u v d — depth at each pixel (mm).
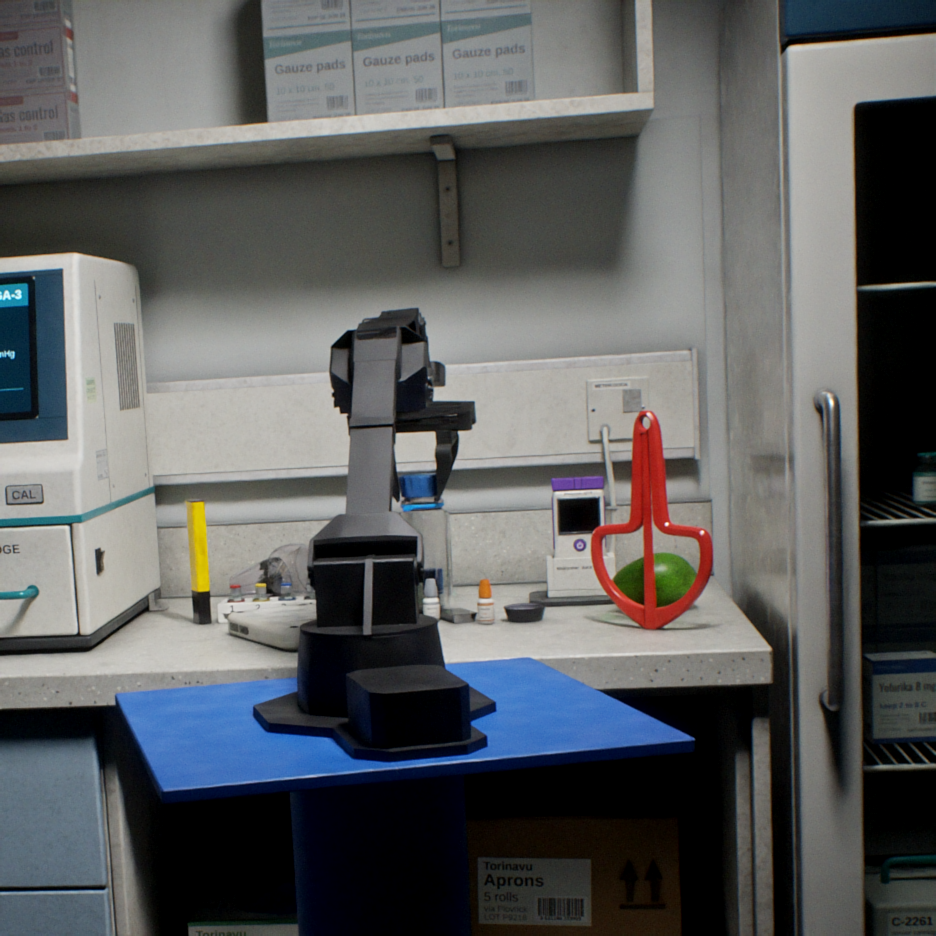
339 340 1819
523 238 2402
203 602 2256
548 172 2385
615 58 2355
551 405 2394
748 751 1911
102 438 2188
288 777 1402
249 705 1700
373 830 1563
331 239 2439
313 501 2498
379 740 1440
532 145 2382
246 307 2470
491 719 1569
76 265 2103
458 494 2467
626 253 2386
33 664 2038
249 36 2419
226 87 2434
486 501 2463
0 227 2503
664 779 2234
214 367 2489
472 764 1422
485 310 2424
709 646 1882
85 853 2018
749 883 1932
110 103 2460
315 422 2444
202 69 2435
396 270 2433
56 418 2096
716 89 2343
